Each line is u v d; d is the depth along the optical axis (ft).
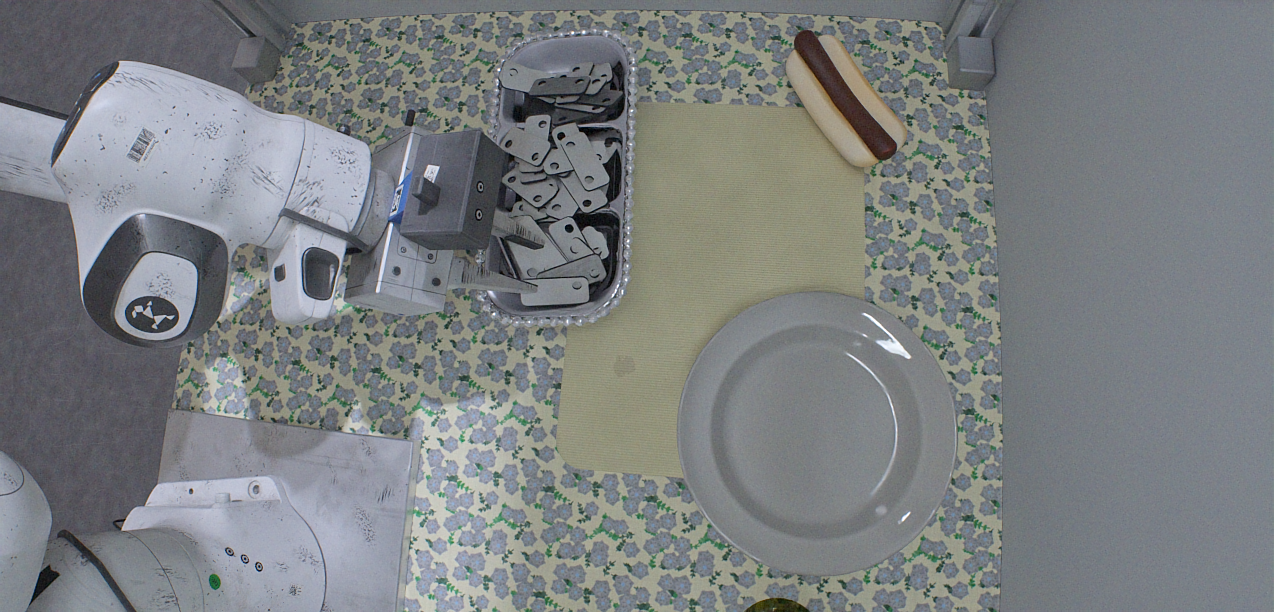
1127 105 1.237
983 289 1.919
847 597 1.752
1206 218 0.991
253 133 1.179
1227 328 0.929
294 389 2.014
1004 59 1.903
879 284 1.948
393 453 1.885
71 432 5.016
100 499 4.851
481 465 1.914
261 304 2.092
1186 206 1.046
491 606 1.817
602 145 1.998
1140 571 1.099
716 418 1.814
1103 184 1.336
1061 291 1.519
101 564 1.139
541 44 2.104
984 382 1.857
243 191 1.177
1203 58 0.987
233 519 1.623
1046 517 1.503
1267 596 0.782
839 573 1.646
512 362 1.979
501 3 2.232
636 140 2.104
